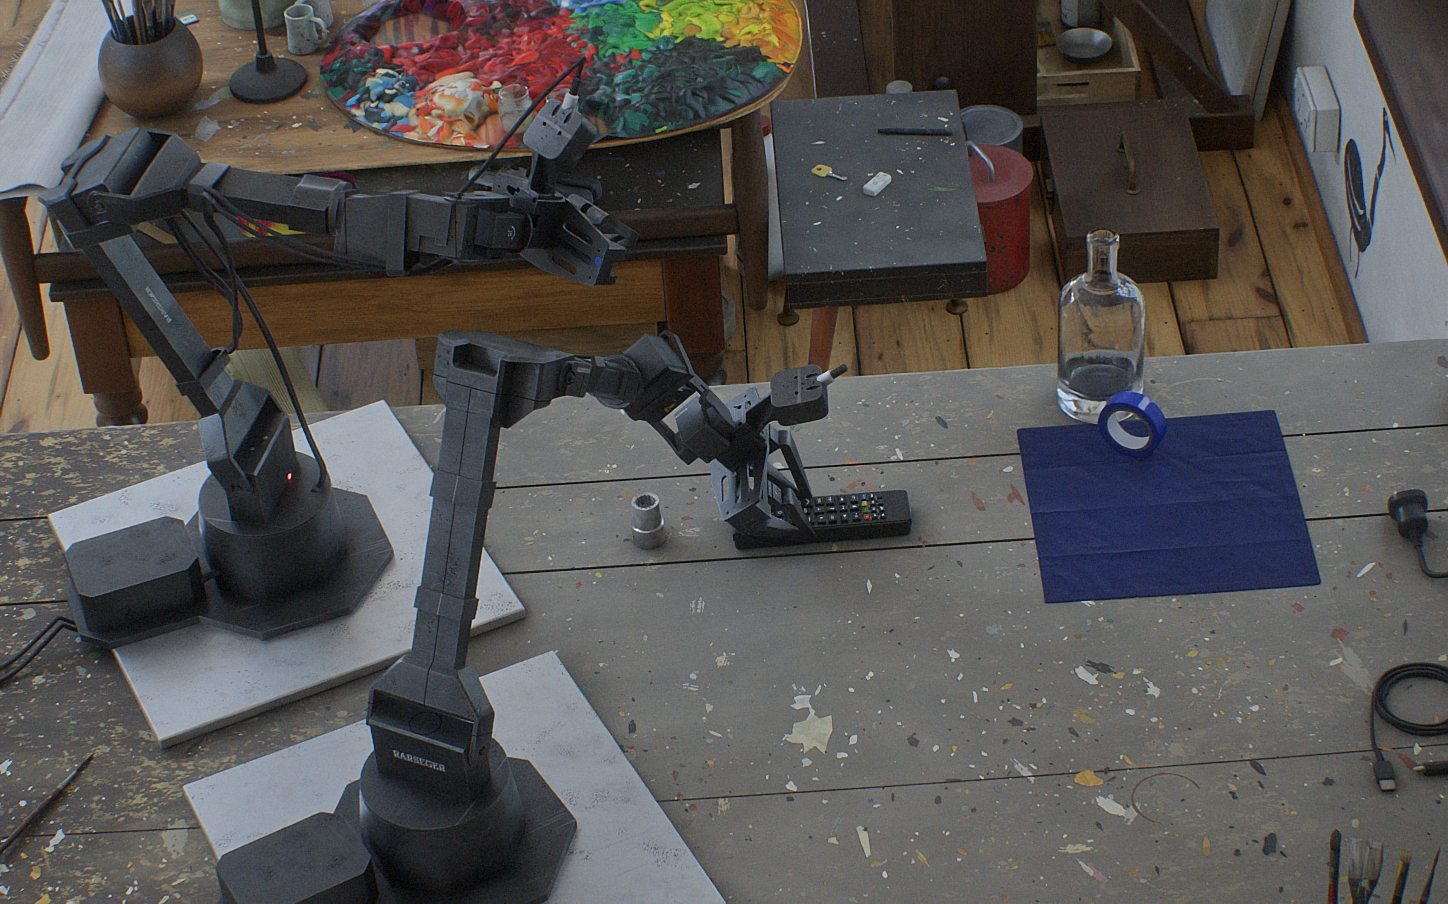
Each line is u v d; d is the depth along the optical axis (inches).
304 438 117.59
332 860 97.23
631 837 100.32
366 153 148.88
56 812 103.18
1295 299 171.86
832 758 103.40
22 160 149.56
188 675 107.49
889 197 156.40
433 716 97.24
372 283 158.07
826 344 156.42
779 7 155.88
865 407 118.02
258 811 102.08
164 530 110.42
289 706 106.75
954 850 99.79
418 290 158.46
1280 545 110.45
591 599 110.30
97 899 99.90
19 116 153.10
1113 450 115.13
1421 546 109.45
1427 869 97.80
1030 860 99.24
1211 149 183.61
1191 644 106.74
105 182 100.59
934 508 113.19
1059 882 98.41
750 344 171.26
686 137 164.16
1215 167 182.43
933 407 117.80
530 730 104.48
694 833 101.03
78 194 101.07
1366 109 162.95
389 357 172.18
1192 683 105.22
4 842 101.72
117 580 108.40
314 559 109.58
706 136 164.13
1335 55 170.48
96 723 106.53
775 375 108.45
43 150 149.56
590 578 111.19
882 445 116.18
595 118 149.72
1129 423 116.32
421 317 159.54
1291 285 172.90
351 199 100.21
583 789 102.16
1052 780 102.01
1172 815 100.42
